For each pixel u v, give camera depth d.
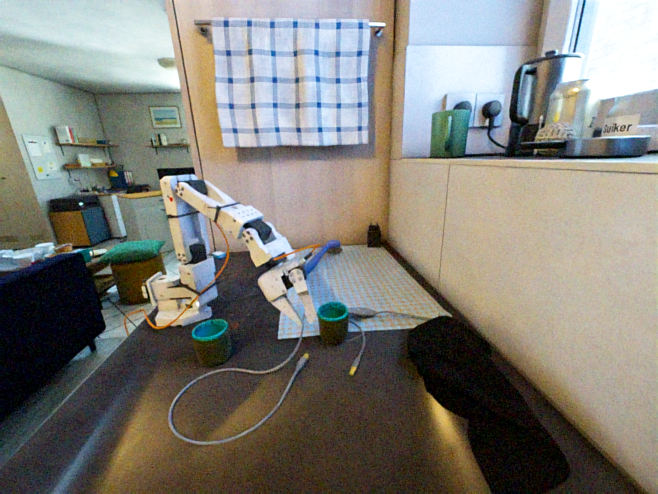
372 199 0.881
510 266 0.373
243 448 0.281
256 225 0.408
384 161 0.850
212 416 0.317
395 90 0.762
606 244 0.252
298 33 0.680
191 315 0.496
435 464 0.261
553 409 0.312
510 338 0.382
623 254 0.239
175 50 0.708
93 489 0.250
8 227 4.050
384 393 0.340
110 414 0.324
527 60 0.708
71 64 3.493
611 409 0.257
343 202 0.873
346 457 0.269
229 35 0.665
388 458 0.267
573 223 0.282
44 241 4.163
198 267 0.476
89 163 4.566
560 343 0.305
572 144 0.336
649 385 0.226
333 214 0.881
